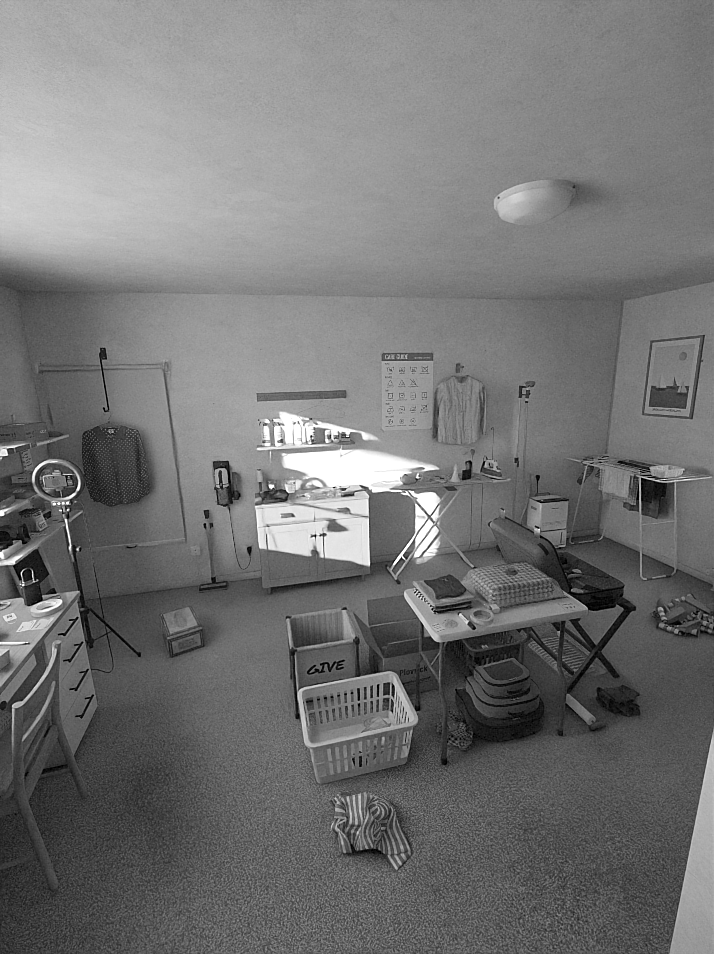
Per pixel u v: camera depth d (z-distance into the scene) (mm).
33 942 1423
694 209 1868
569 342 4247
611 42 903
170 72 956
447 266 2737
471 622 1886
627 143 1308
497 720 2152
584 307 4203
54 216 1754
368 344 3783
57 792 1945
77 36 850
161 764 2074
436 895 1522
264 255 2385
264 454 3778
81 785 1884
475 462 4290
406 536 4288
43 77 961
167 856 1671
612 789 1890
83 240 2056
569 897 1506
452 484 3719
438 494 4270
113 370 3328
